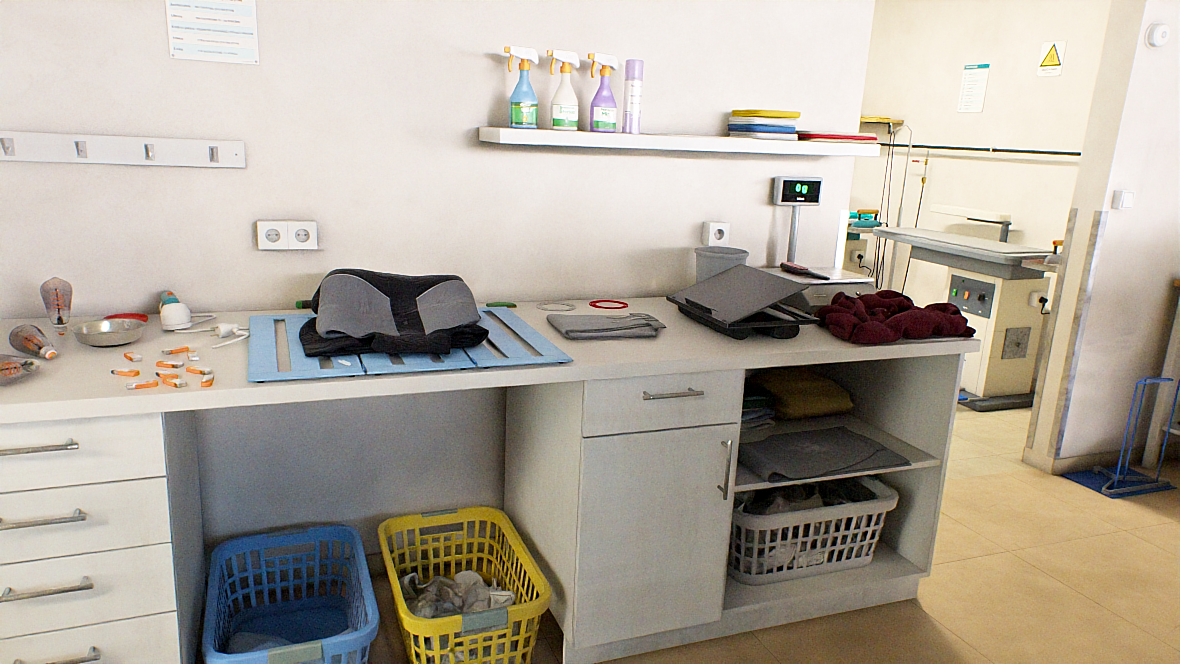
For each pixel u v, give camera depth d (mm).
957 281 4890
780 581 2557
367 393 1800
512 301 2656
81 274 2199
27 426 1605
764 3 2725
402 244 2484
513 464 2676
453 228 2528
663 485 2183
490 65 2451
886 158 6191
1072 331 3678
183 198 2242
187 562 2019
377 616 2060
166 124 2186
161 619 1788
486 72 2451
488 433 2739
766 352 2177
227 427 2429
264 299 2379
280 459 2508
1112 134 3473
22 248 2138
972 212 5216
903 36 5980
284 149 2302
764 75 2789
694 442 2186
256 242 2334
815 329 2465
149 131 2176
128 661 1784
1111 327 3724
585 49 2543
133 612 1763
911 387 2681
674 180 2762
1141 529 3316
